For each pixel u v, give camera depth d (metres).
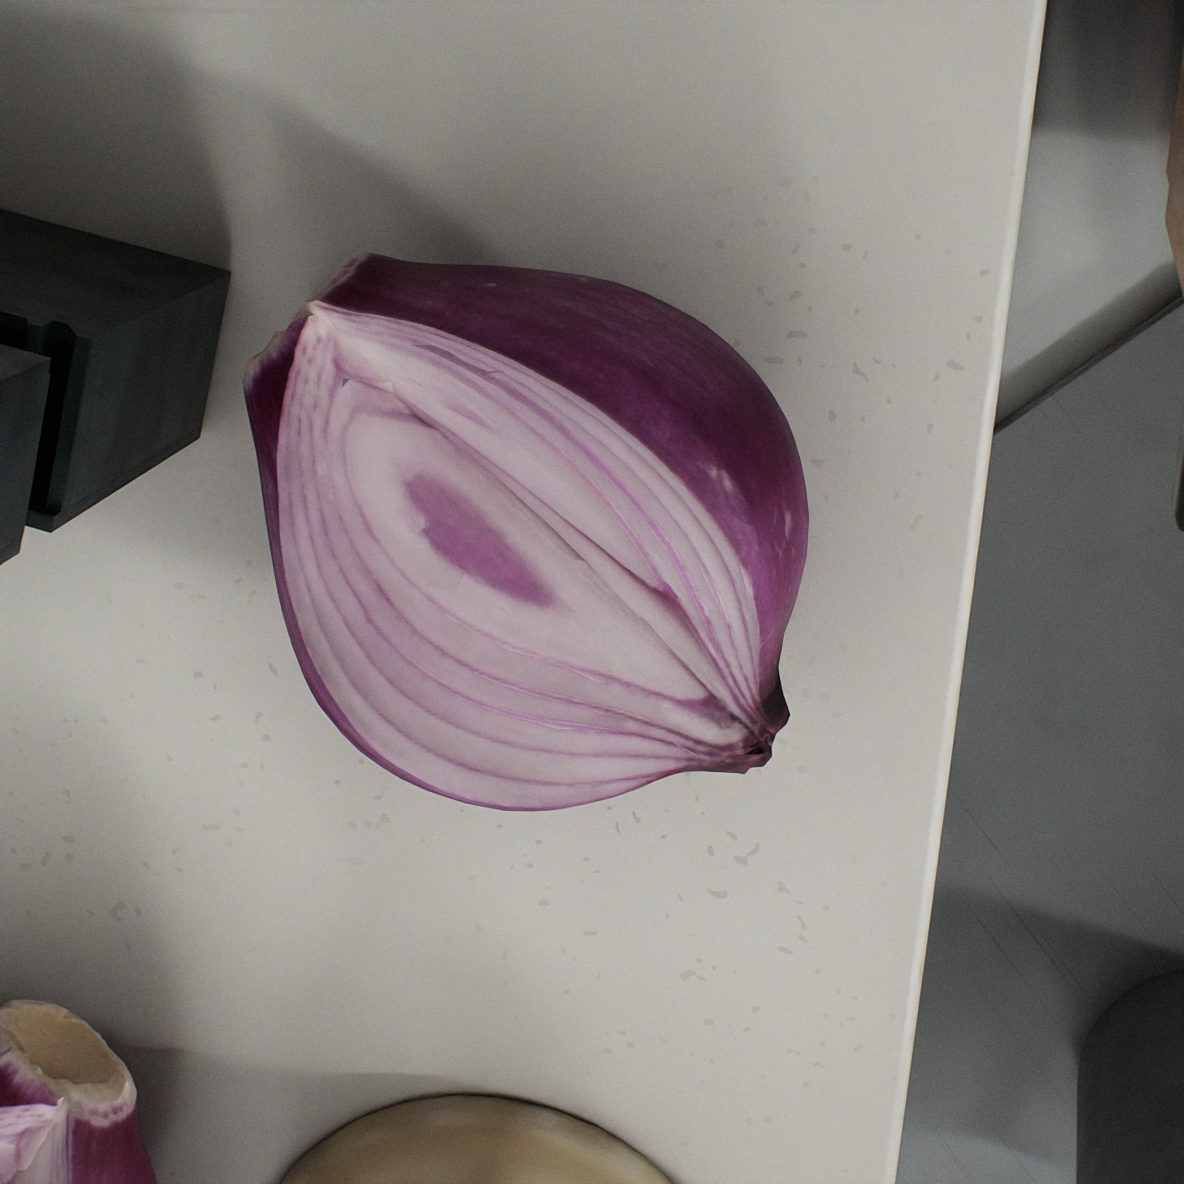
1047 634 1.114
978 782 1.138
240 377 0.374
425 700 0.323
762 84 0.348
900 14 0.342
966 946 1.159
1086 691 1.118
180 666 0.388
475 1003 0.393
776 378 0.358
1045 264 1.087
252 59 0.361
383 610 0.322
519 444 0.318
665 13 0.348
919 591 0.362
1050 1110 1.172
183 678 0.388
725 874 0.379
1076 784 1.129
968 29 0.341
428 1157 0.390
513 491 0.326
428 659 0.323
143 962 0.402
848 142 0.348
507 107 0.356
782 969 0.381
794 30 0.345
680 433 0.304
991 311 0.350
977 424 0.354
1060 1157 1.177
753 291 0.356
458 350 0.312
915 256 0.350
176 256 0.369
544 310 0.313
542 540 0.328
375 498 0.323
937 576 0.361
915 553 0.361
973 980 1.163
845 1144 0.387
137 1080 0.408
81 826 0.398
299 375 0.323
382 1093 0.400
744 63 0.348
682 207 0.355
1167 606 1.101
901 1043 0.381
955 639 0.363
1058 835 1.137
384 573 0.323
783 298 0.355
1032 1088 1.171
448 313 0.313
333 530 0.322
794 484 0.321
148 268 0.358
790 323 0.356
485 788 0.323
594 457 0.310
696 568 0.315
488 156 0.358
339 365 0.324
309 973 0.397
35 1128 0.363
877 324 0.354
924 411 0.355
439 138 0.359
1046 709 1.123
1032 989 1.158
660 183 0.354
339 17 0.357
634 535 0.316
